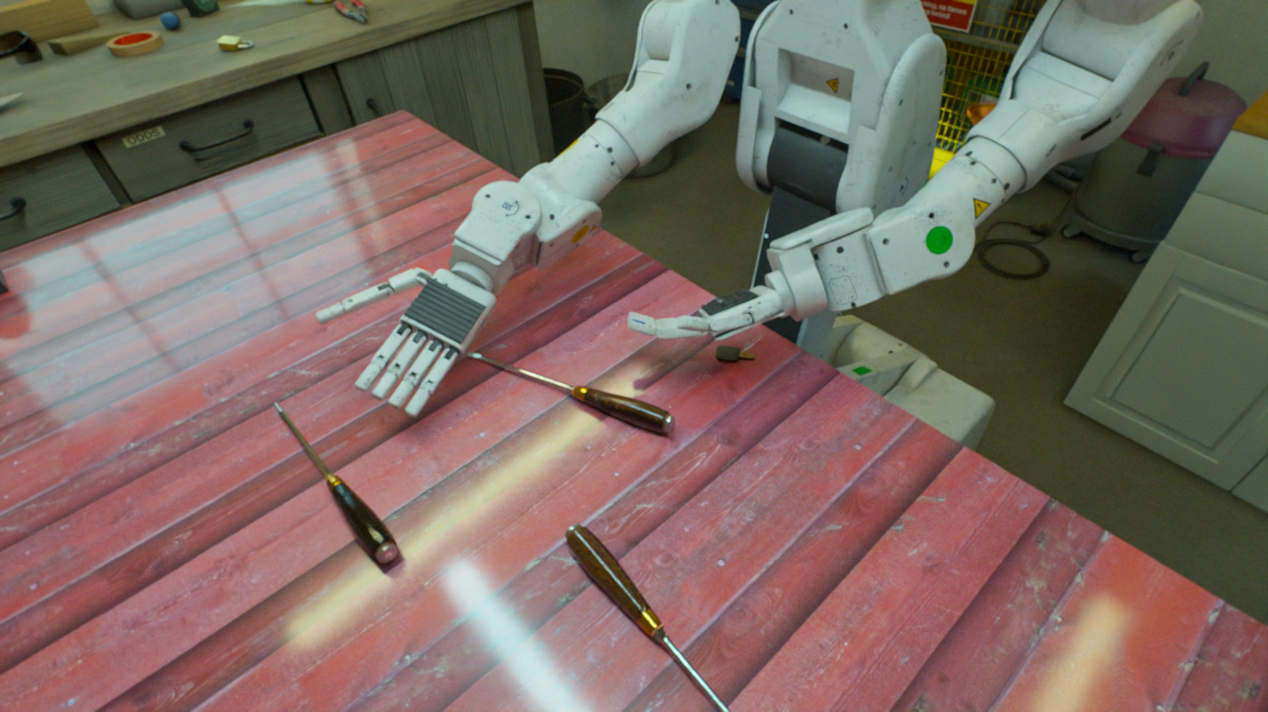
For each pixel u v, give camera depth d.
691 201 2.563
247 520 0.667
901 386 1.319
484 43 1.661
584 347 0.830
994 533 0.622
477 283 0.783
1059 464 1.620
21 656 0.577
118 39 1.401
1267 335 1.336
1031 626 0.558
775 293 0.711
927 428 0.714
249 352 0.850
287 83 1.406
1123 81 0.655
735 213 2.489
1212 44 2.149
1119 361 1.593
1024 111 0.700
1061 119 0.695
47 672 0.566
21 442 0.756
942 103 2.682
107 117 1.193
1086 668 0.533
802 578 0.598
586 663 0.552
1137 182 2.008
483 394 0.779
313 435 0.745
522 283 0.930
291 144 1.471
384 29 1.457
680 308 0.876
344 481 0.680
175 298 0.939
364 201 1.111
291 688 0.548
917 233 0.687
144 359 0.849
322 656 0.566
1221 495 1.539
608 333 0.847
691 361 0.804
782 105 0.854
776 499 0.659
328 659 0.564
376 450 0.725
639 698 0.531
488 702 0.533
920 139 0.812
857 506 0.649
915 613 0.570
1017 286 2.112
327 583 0.614
